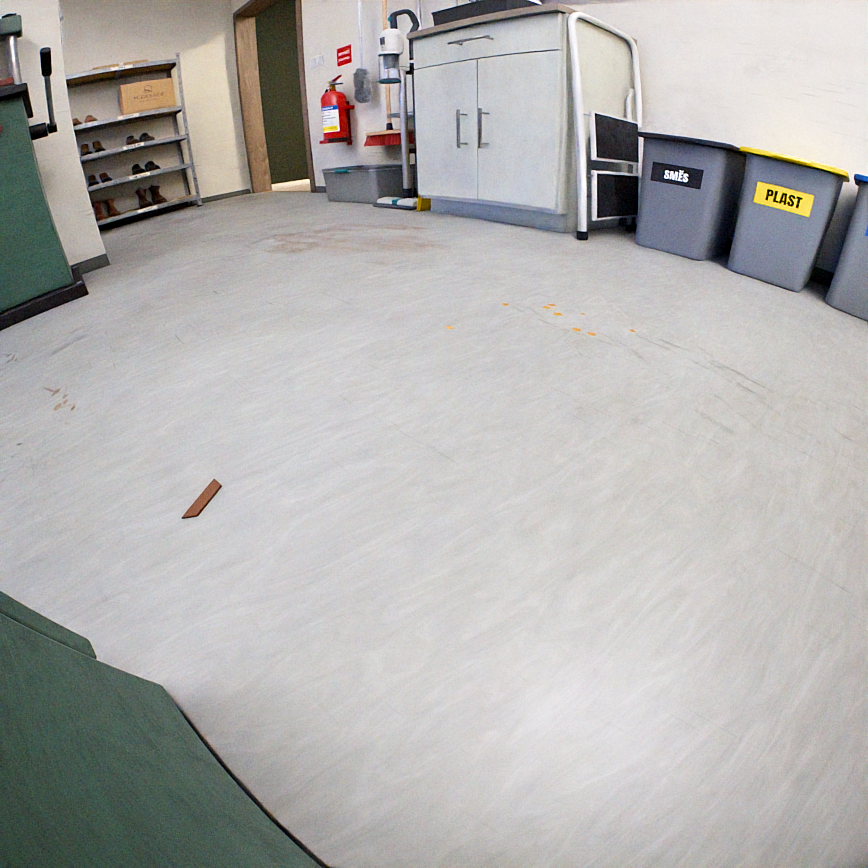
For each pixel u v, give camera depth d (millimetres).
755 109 838
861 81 538
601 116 958
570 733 211
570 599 300
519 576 319
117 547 330
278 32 2308
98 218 2432
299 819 158
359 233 1298
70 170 995
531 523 362
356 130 2070
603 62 889
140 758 112
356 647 270
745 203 880
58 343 726
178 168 2562
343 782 184
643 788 170
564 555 334
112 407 516
